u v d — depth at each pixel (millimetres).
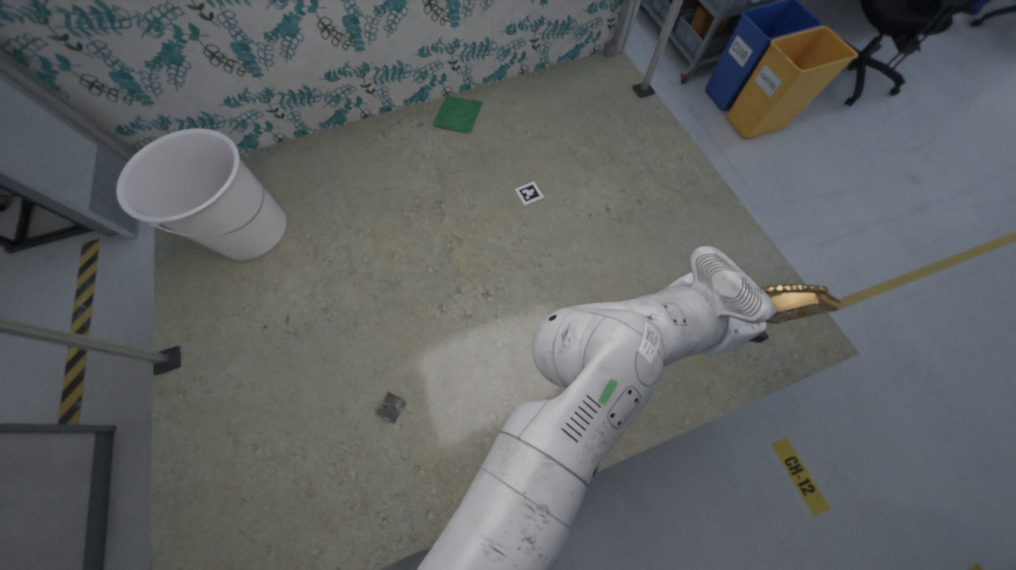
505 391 898
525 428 237
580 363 261
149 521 1542
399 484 821
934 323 1834
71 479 1472
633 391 246
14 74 817
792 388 1719
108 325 1896
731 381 899
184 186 988
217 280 1031
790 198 2148
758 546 1475
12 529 1262
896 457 1596
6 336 1880
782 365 913
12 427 1339
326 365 930
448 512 797
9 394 1762
